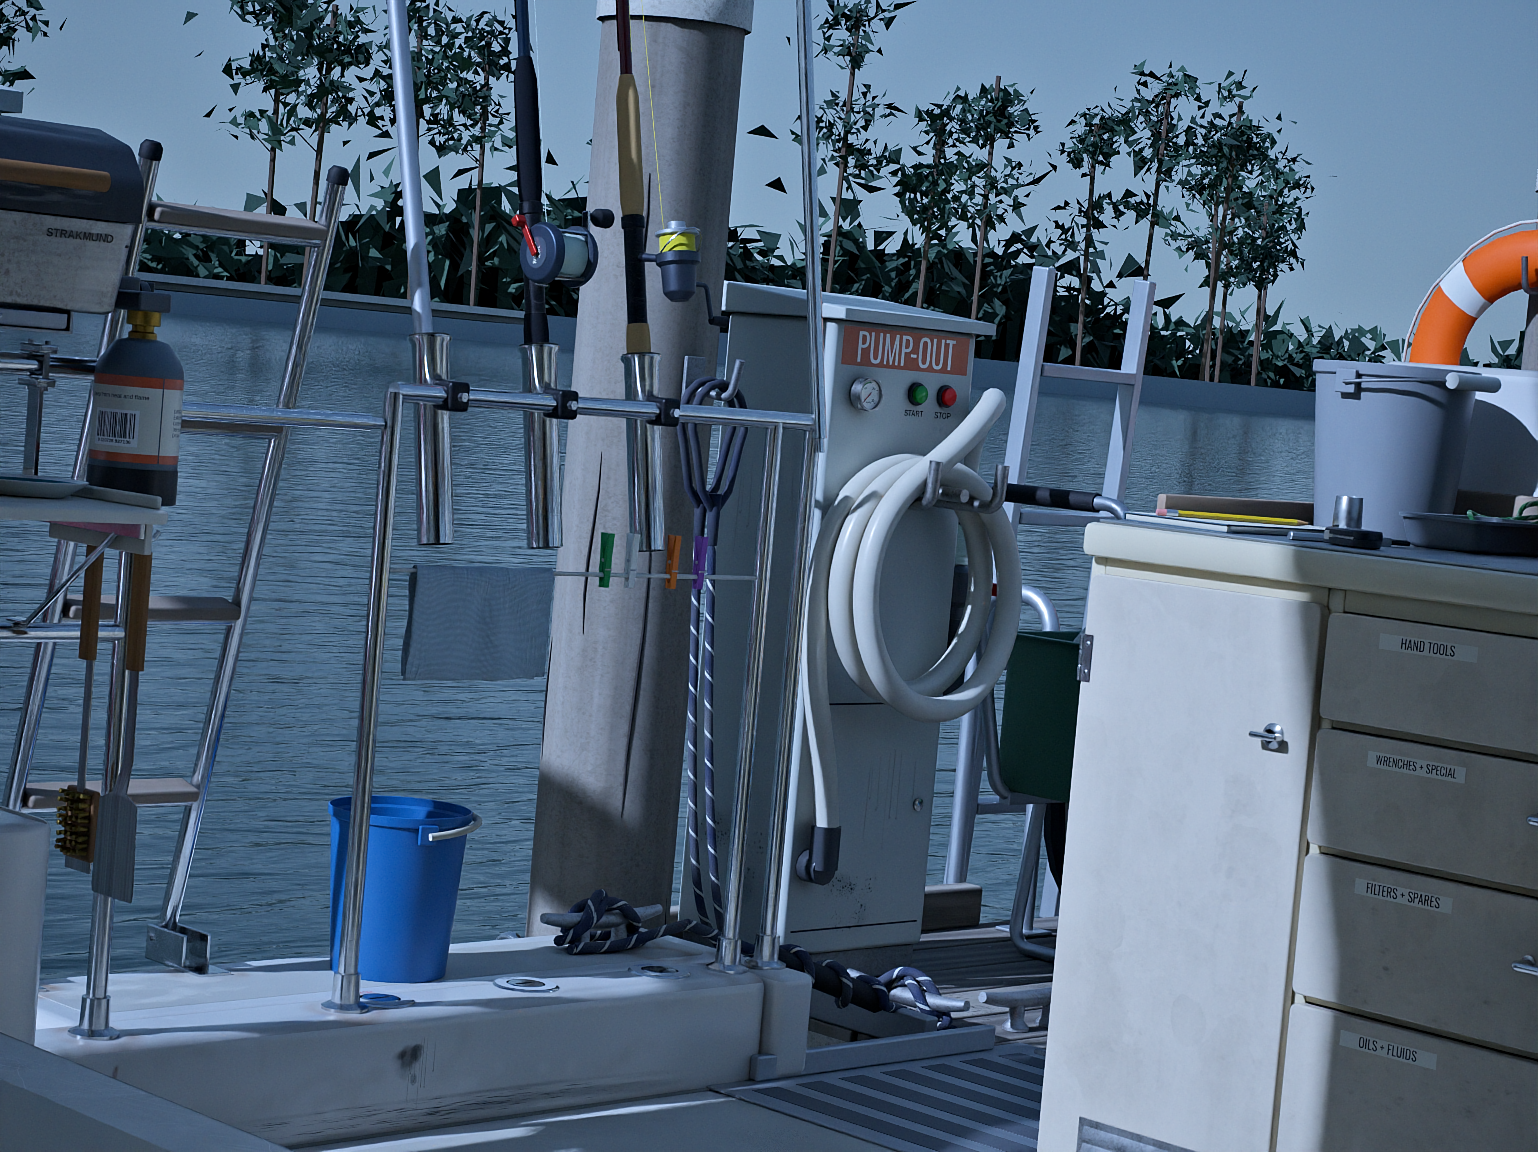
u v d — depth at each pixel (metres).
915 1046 4.484
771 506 4.239
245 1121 3.678
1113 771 3.211
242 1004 3.802
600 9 4.746
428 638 3.842
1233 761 3.101
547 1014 3.998
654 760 4.781
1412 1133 2.944
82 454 3.677
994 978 5.199
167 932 3.991
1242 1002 3.088
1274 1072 3.059
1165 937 3.159
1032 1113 4.218
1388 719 2.971
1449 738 2.922
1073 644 5.281
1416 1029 3.171
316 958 4.121
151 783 3.935
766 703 4.970
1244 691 3.093
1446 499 3.374
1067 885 3.252
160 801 3.918
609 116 4.730
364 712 3.791
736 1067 4.254
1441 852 2.926
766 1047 4.287
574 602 4.769
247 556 3.896
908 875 5.135
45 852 3.207
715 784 5.052
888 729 5.062
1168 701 3.161
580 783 4.765
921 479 4.842
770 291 4.966
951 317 5.084
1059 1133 3.255
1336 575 3.013
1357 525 3.196
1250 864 3.084
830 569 4.845
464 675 3.892
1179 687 3.151
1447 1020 2.919
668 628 4.771
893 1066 4.436
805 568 4.298
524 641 3.953
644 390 4.102
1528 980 2.857
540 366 3.976
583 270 3.974
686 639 4.810
